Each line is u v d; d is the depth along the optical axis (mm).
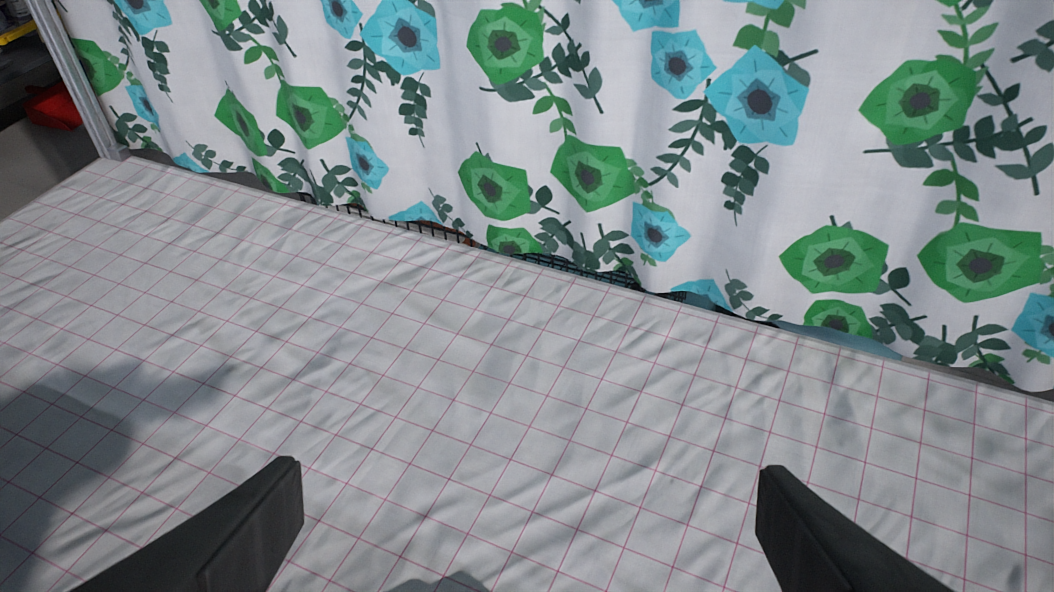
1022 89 547
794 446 660
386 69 795
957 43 558
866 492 624
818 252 704
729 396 704
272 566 130
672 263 785
